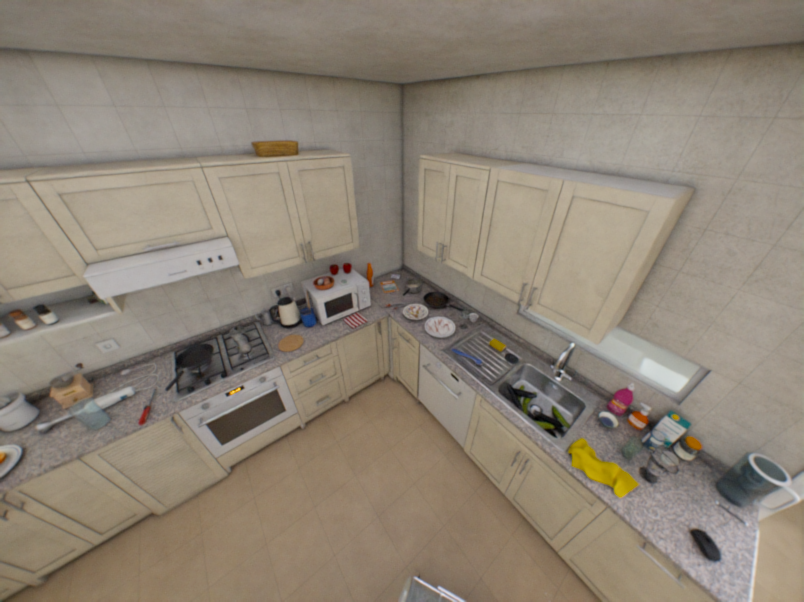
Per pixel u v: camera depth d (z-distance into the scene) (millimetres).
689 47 910
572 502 1409
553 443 1426
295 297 2391
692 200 1101
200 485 1932
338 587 1569
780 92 854
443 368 1981
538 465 1511
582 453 1342
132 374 1749
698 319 1211
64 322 1324
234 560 1653
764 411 1135
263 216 1656
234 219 1565
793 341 1008
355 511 1884
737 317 1109
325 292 2135
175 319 1874
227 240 1528
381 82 2047
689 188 1065
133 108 1343
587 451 1373
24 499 1286
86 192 1163
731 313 1119
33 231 1115
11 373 1470
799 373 1021
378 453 2218
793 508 1916
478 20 738
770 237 971
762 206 962
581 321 1321
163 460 1669
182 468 1775
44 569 1485
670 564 1076
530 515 1747
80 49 1098
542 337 1914
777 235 957
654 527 1131
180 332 1930
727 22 676
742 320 1100
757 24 677
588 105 1266
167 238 1404
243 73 1544
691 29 740
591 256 1186
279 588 1558
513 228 1445
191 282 1839
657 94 1076
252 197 1574
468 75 1669
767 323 1047
